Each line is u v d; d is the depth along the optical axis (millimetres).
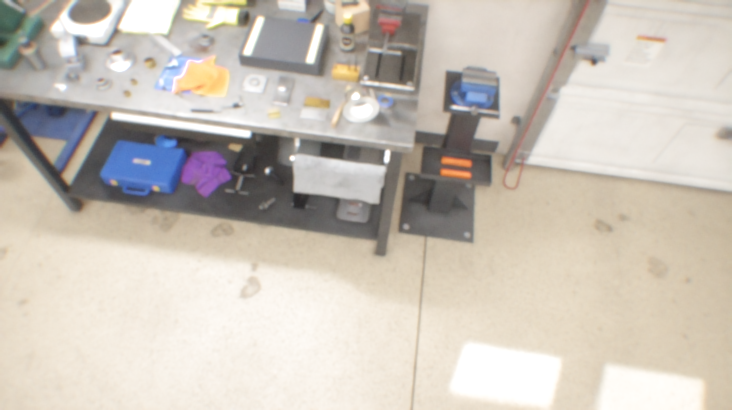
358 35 2042
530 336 2325
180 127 1831
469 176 2153
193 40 1989
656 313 2410
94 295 2352
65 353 2205
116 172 2419
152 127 1894
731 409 2186
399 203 2691
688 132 2526
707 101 2349
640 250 2592
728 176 2756
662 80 2291
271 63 1889
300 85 1879
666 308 2426
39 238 2499
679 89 2327
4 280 2375
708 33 2067
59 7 2064
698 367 2278
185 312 2324
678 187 2818
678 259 2572
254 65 1910
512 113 2631
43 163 2255
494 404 2158
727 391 2226
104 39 1929
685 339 2346
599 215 2698
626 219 2691
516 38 2253
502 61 2367
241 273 2439
